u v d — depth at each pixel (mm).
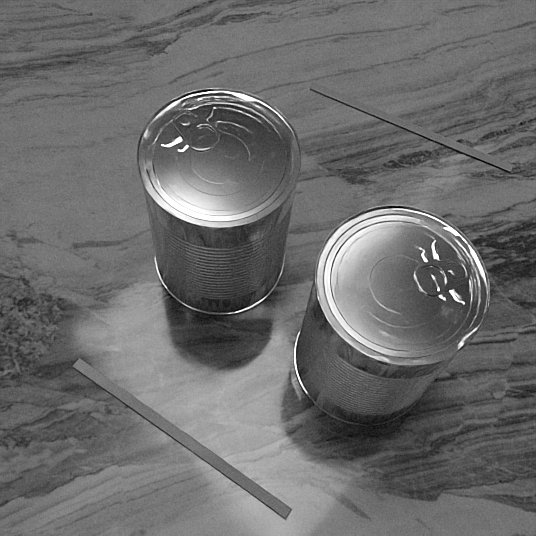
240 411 419
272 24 533
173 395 420
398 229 349
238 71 515
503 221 478
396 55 528
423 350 325
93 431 410
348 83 516
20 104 494
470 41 537
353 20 539
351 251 343
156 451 407
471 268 342
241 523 395
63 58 511
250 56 521
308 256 460
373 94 513
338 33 533
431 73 523
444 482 409
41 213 462
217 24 531
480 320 331
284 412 420
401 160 493
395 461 412
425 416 423
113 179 475
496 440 420
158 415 414
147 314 439
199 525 393
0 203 463
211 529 393
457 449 417
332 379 373
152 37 523
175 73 511
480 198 484
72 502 395
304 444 413
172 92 505
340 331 326
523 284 461
